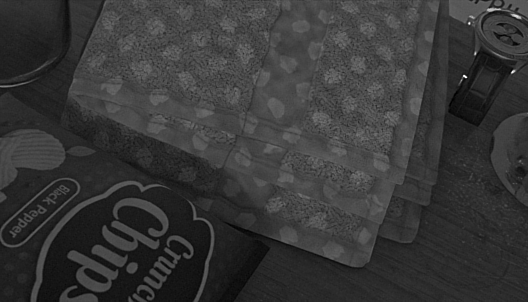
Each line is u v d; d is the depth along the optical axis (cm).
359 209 41.4
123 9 42.0
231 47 41.9
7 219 34.8
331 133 41.3
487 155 48.1
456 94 49.9
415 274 42.1
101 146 41.6
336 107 41.6
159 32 41.6
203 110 41.0
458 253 43.4
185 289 35.5
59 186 36.9
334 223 41.5
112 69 40.9
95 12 49.7
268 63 41.9
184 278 35.7
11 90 44.9
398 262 42.4
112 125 41.5
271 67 41.9
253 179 41.7
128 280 34.6
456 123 49.3
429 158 43.9
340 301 40.4
